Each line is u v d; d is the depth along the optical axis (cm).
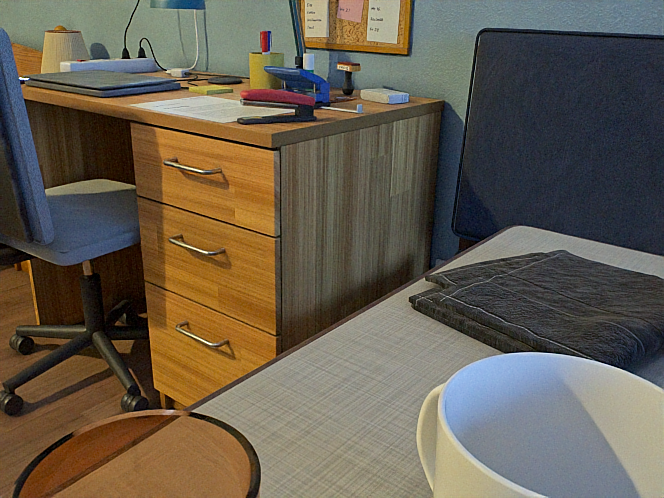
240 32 189.0
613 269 51.0
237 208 121.3
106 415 158.2
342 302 139.3
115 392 167.6
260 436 33.4
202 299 135.8
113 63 186.6
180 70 184.0
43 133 179.6
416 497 29.5
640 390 23.3
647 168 117.8
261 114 127.2
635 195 120.0
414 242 158.1
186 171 127.8
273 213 115.6
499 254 58.5
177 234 133.8
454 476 20.0
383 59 161.5
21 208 128.6
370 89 151.1
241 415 35.0
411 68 157.3
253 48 187.5
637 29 124.6
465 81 149.5
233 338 132.7
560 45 123.6
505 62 130.4
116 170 200.7
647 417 23.1
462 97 151.0
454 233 146.8
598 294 46.7
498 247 60.2
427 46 153.1
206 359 140.7
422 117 147.1
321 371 39.4
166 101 140.7
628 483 24.2
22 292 222.9
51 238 134.0
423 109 146.3
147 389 169.1
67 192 169.9
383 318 46.1
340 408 35.8
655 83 114.3
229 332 133.0
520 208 134.0
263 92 116.4
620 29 126.5
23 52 257.0
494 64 132.2
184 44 205.3
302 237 123.1
